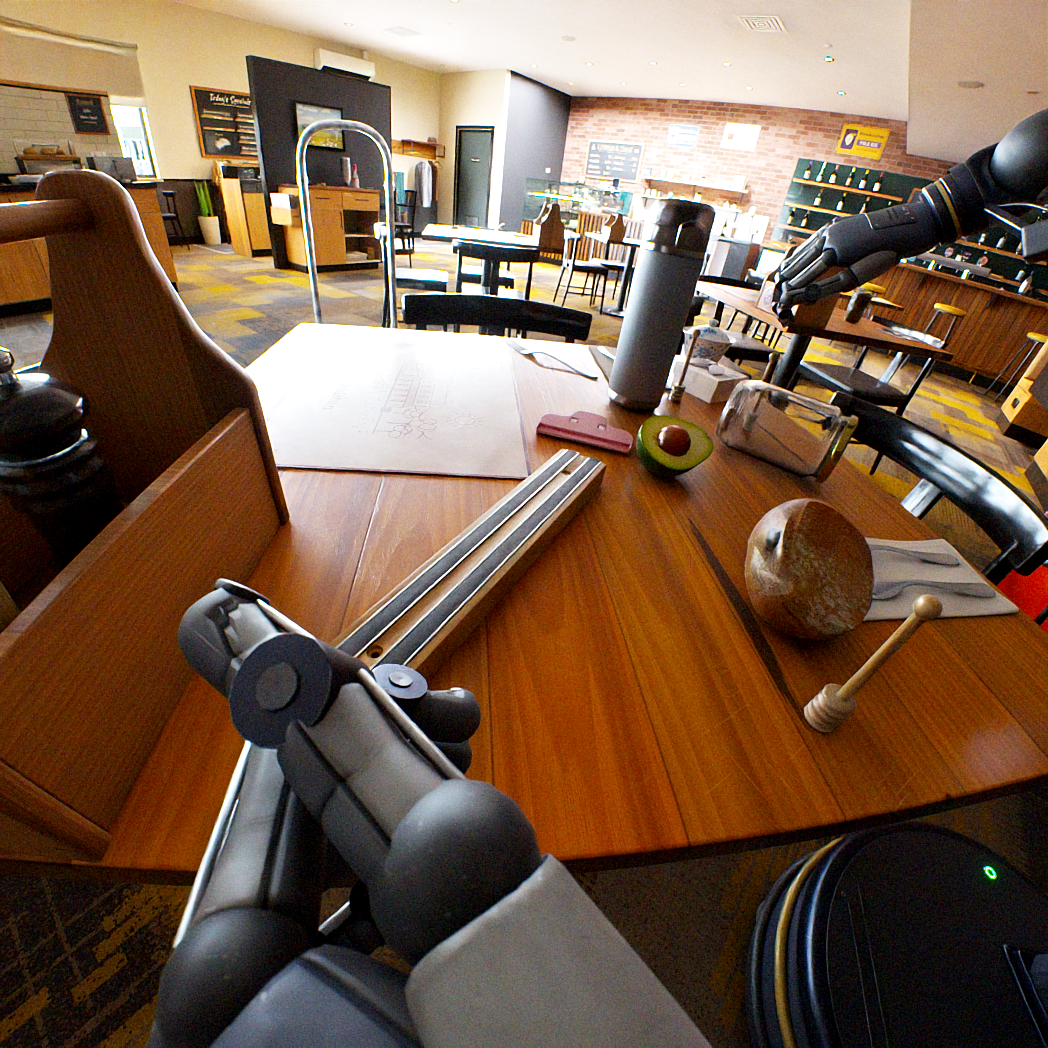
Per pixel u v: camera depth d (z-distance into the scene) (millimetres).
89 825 157
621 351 583
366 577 314
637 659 284
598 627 302
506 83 7123
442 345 761
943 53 2807
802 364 2268
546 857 56
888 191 6131
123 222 211
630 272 4608
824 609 280
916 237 362
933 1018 449
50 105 2910
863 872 588
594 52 5641
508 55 6267
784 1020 503
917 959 499
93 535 211
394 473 424
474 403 571
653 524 407
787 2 3380
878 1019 449
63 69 4246
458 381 627
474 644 280
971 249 5802
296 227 4634
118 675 179
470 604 273
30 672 136
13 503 186
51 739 144
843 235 390
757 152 6973
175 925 631
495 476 436
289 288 4218
